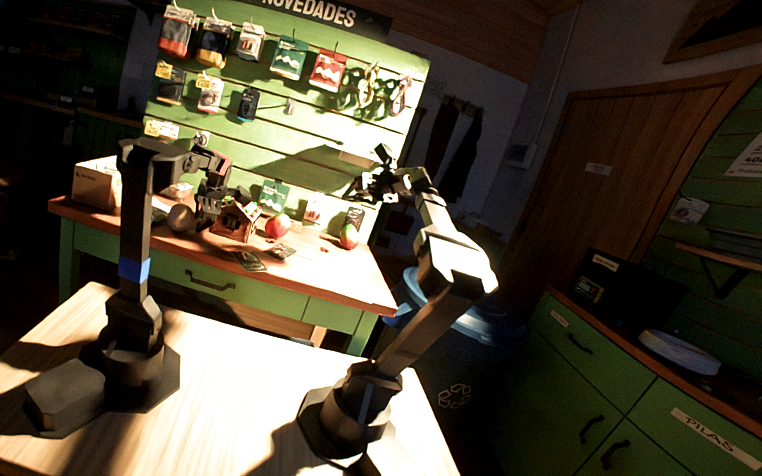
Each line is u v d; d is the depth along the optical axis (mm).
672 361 762
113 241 821
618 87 1560
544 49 2360
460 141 2670
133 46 2576
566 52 2080
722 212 990
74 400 414
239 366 675
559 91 2105
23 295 1408
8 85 2673
